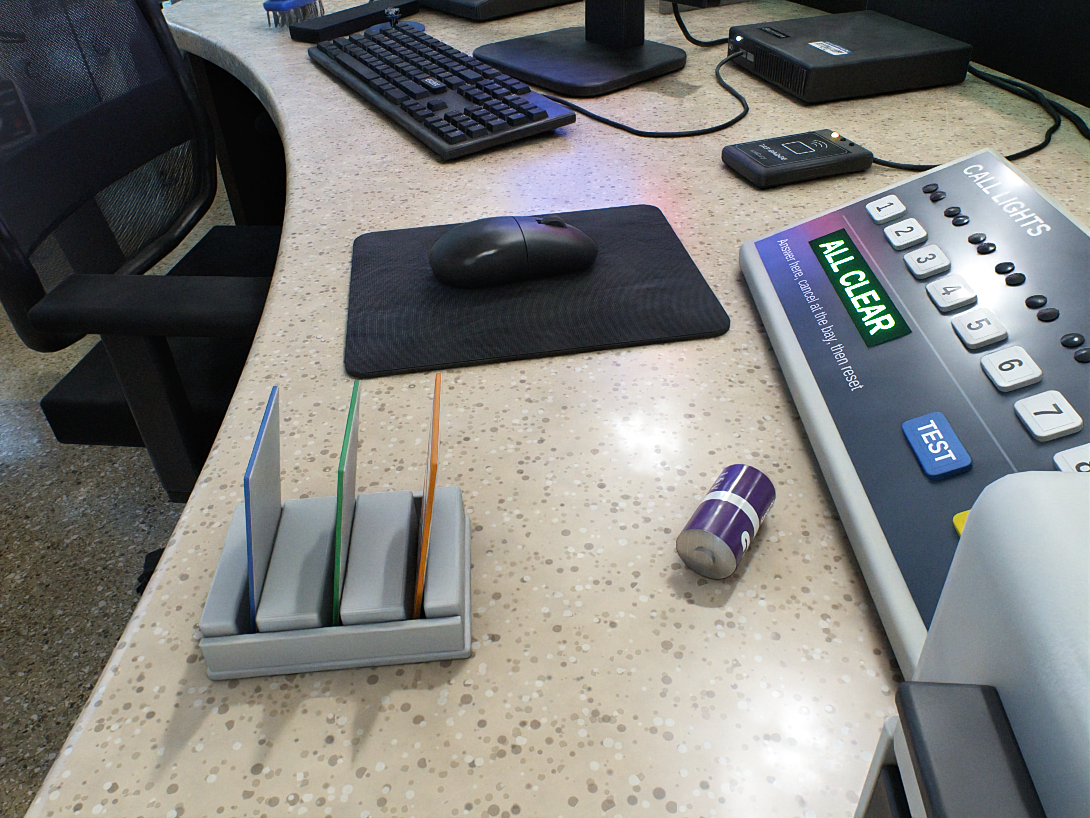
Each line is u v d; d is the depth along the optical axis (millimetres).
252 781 291
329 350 512
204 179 1263
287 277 592
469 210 670
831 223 528
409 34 1047
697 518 349
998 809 128
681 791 281
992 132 753
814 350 442
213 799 287
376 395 472
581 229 623
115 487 1592
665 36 1077
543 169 732
